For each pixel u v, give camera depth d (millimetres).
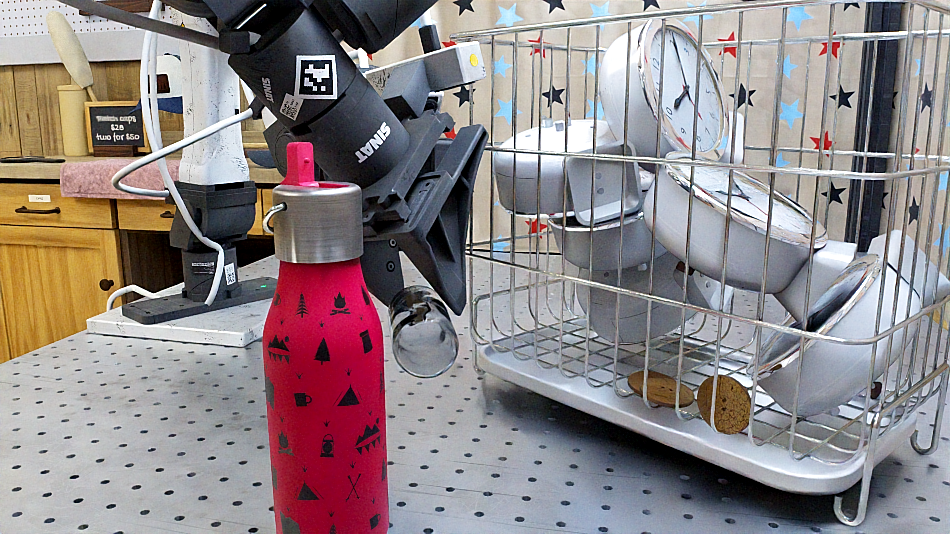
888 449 477
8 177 1829
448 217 469
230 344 763
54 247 1877
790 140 1149
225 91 792
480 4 1207
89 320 800
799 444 500
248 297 871
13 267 1920
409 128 468
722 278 440
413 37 1245
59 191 1830
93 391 639
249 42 384
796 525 435
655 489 480
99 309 1886
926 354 472
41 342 1951
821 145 383
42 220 1860
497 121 1235
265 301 880
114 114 2110
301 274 365
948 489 472
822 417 544
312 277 364
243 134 2150
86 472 495
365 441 383
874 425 413
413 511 453
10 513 440
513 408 611
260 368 701
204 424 575
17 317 1952
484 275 1094
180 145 685
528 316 881
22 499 457
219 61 779
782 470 439
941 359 725
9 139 2359
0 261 1926
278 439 379
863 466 448
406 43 1258
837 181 1147
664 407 565
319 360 362
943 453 523
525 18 1190
